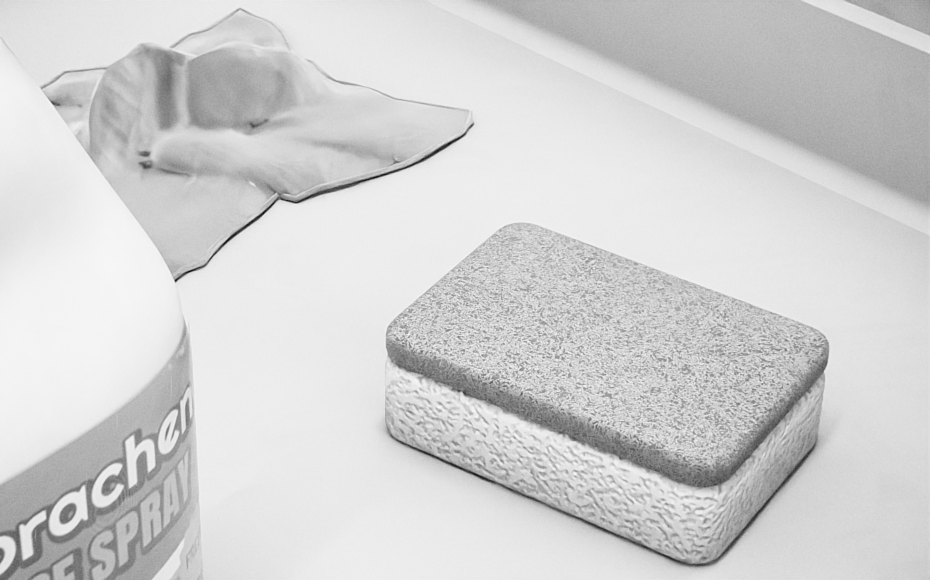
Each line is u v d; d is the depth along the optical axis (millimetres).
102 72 742
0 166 410
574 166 709
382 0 792
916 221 687
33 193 419
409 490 585
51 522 444
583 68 756
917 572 564
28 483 435
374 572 561
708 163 712
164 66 701
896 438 606
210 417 608
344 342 635
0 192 412
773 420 565
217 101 705
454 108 731
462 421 582
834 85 692
